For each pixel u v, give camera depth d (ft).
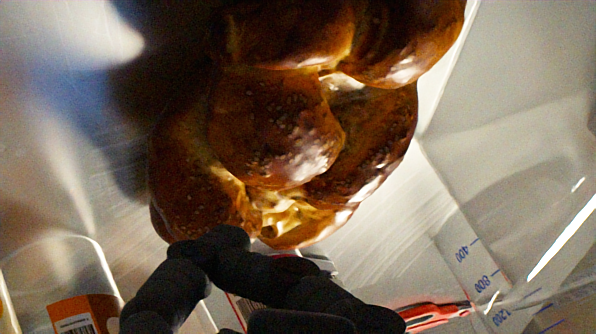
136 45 1.189
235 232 0.923
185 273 0.858
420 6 1.039
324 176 1.264
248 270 0.862
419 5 1.039
